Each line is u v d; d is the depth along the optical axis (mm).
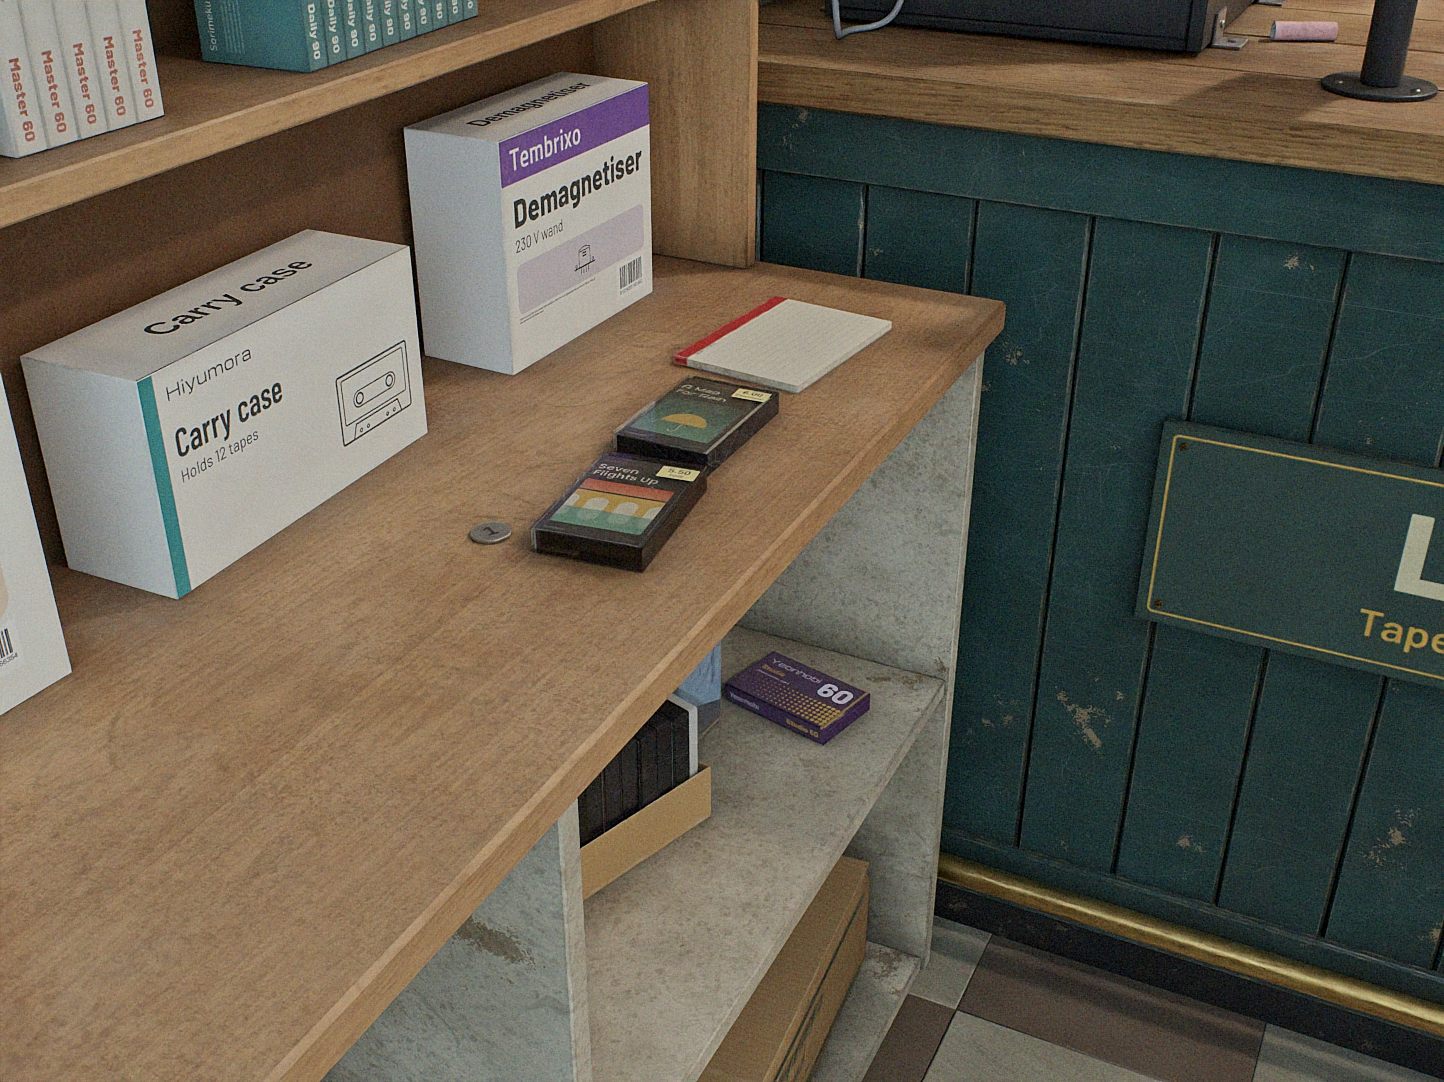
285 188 1009
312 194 1034
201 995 605
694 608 856
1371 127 1177
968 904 1767
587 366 1153
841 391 1115
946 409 1314
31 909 647
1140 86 1290
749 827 1252
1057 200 1319
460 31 931
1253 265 1280
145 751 742
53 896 654
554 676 798
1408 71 1344
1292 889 1524
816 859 1219
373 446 999
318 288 920
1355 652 1376
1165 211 1283
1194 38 1379
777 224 1455
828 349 1167
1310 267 1261
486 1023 866
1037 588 1502
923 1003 1680
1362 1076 1595
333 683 792
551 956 815
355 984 611
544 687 789
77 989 608
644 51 1292
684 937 1143
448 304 1138
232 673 799
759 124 1409
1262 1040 1640
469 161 1073
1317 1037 1635
